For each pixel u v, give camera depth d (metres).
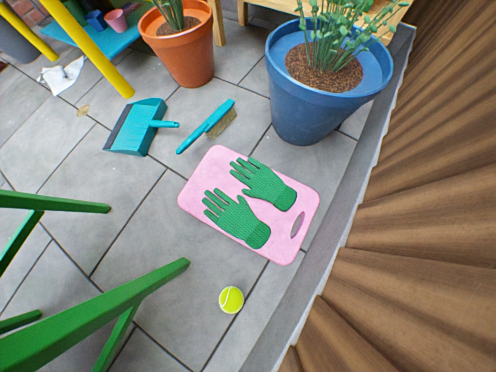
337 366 0.158
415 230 0.170
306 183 0.503
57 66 0.725
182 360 0.374
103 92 0.666
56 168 0.564
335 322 0.199
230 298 0.363
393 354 0.121
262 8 0.725
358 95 0.276
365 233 0.259
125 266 0.449
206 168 0.499
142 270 0.445
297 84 0.289
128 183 0.527
